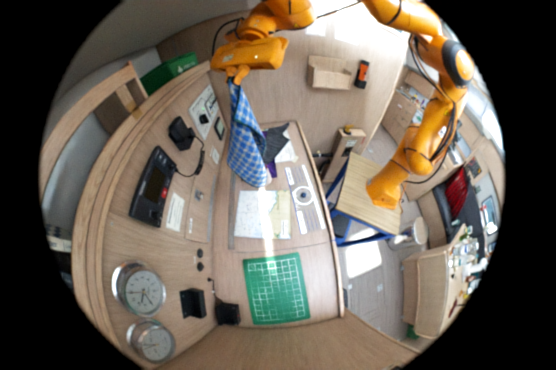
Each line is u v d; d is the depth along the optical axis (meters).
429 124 0.165
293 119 0.853
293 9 0.110
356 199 0.526
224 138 0.795
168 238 0.247
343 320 0.228
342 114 0.813
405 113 1.373
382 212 0.472
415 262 0.618
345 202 0.525
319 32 0.350
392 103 1.609
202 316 0.192
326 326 0.225
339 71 0.532
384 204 0.482
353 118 0.838
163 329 0.068
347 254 1.053
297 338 0.190
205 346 0.115
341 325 0.202
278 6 0.105
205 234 0.437
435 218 0.770
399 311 0.441
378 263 0.918
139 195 0.172
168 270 0.205
